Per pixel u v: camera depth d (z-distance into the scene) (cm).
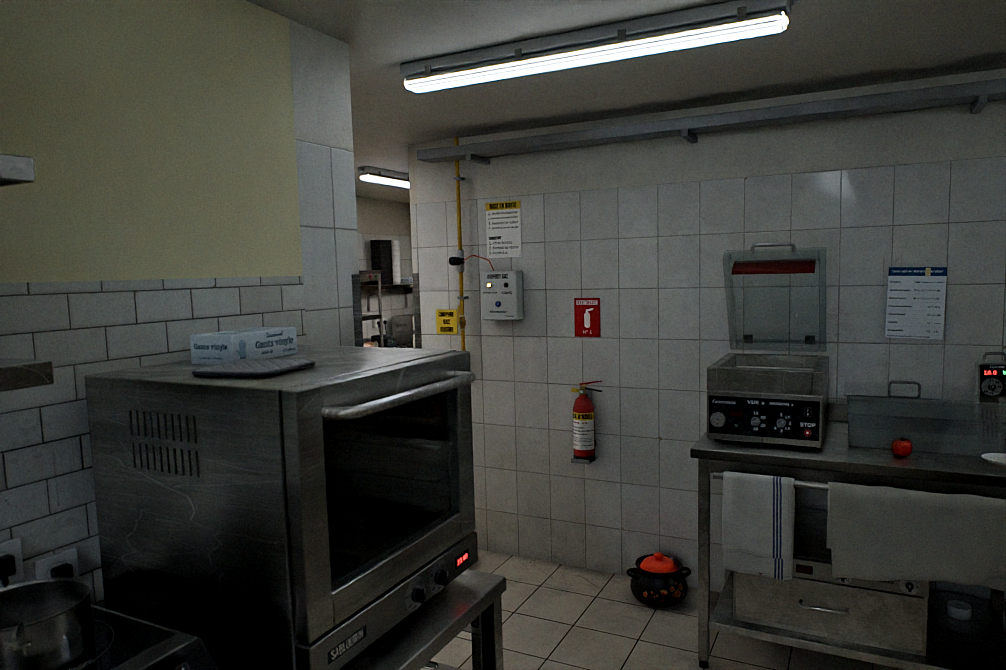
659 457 348.5
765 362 306.4
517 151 352.5
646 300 343.3
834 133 298.9
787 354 316.5
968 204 280.0
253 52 187.3
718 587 341.8
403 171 499.0
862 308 301.0
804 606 256.4
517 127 356.9
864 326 301.3
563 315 364.0
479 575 172.0
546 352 370.6
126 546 140.3
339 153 218.8
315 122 209.0
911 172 287.7
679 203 331.3
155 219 162.4
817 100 300.5
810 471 252.8
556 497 376.7
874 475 243.5
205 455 126.9
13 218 135.2
